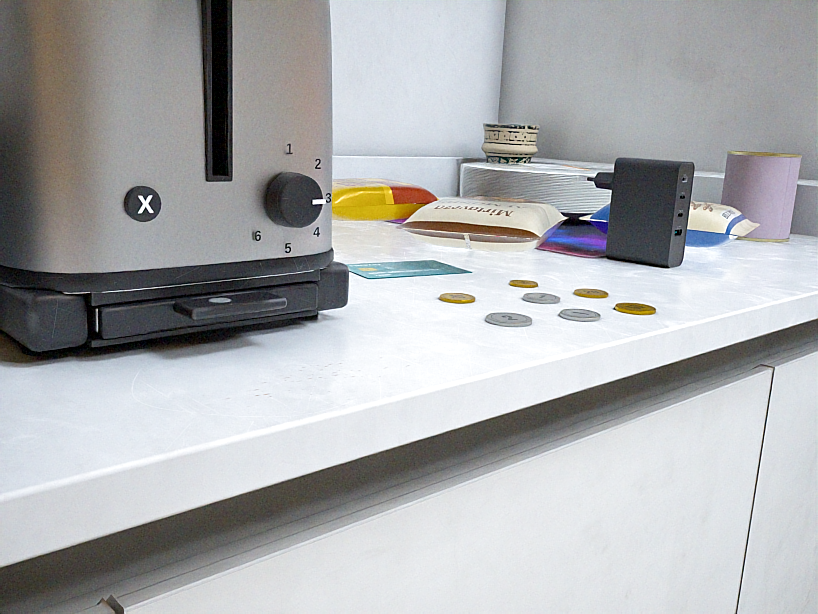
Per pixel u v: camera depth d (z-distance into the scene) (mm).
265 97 367
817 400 681
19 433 263
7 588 299
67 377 319
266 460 278
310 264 401
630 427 480
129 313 341
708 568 597
